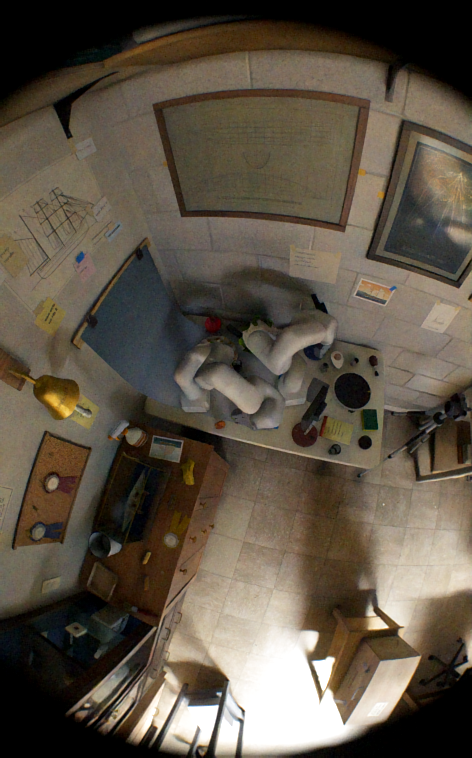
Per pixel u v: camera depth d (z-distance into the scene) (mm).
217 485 1442
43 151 327
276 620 1239
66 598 682
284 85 318
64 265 577
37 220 426
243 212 742
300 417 1104
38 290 517
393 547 1360
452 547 1246
